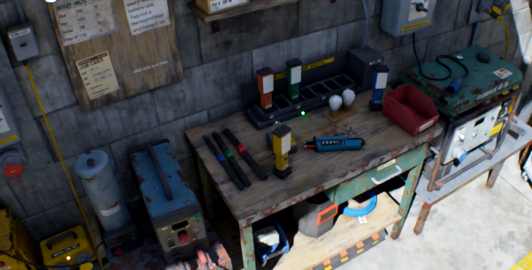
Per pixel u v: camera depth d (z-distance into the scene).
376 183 1.740
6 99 1.281
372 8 1.964
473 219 2.444
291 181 1.579
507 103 2.174
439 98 1.926
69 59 1.366
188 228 1.516
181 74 1.640
